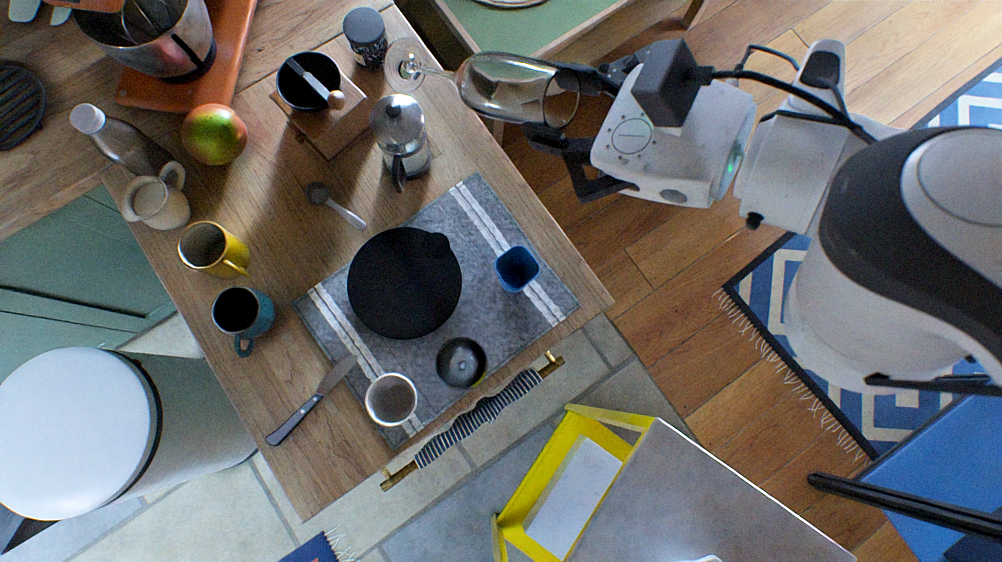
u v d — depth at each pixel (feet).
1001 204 0.716
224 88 3.292
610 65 1.501
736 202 6.511
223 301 2.944
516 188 3.317
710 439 5.923
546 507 4.966
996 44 7.058
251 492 5.697
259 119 3.372
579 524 4.942
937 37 7.059
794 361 6.105
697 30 6.995
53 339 4.801
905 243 0.760
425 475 5.774
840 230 0.835
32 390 3.668
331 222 3.243
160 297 5.311
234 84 3.343
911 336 0.859
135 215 2.952
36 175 3.261
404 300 3.059
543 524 4.934
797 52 6.963
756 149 1.236
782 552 2.799
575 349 6.095
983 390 0.751
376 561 5.588
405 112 2.797
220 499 5.676
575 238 6.368
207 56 3.296
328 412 3.013
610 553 2.779
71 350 3.756
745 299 6.244
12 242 3.486
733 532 2.814
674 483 2.858
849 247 0.820
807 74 1.235
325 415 3.009
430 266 3.104
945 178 0.748
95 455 3.589
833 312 0.956
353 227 3.240
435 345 3.091
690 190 1.323
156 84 3.284
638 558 2.777
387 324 3.028
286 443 2.973
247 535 5.609
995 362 0.725
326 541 5.603
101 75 3.410
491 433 5.882
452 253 3.123
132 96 3.264
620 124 1.405
